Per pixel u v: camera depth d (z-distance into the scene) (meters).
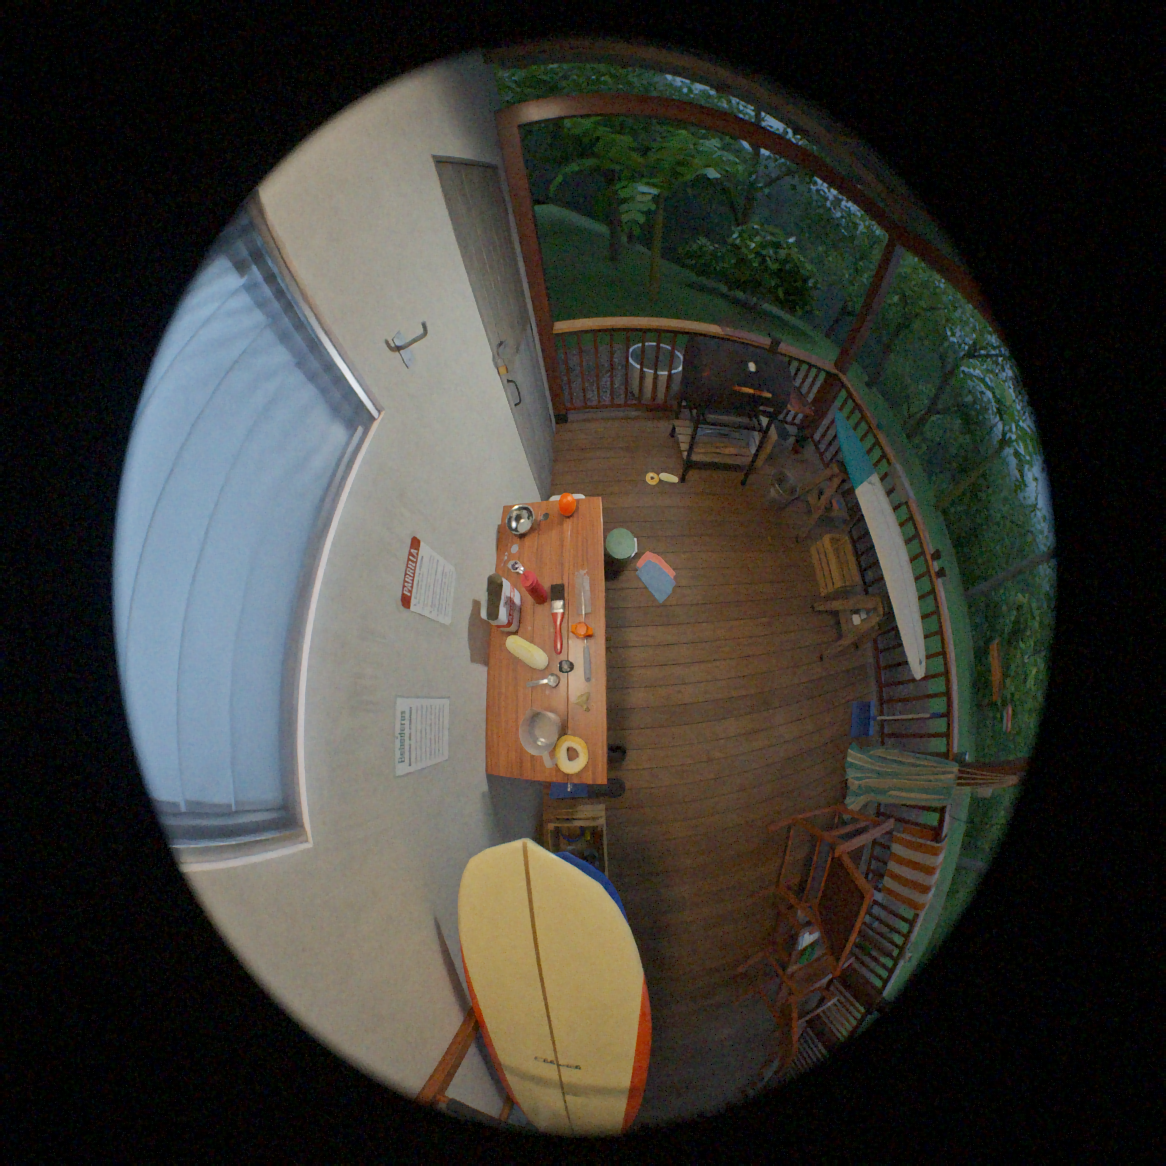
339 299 0.186
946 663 0.576
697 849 1.248
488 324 0.790
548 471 2.066
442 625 0.629
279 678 0.210
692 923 1.033
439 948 0.284
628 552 1.688
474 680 0.784
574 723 0.807
